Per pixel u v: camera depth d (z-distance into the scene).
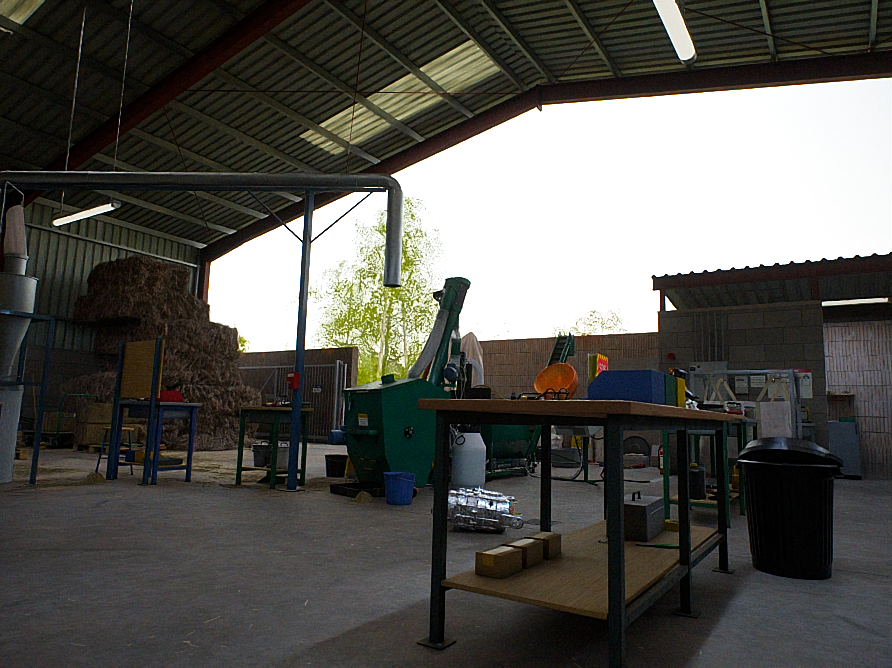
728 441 6.900
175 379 12.904
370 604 2.569
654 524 3.100
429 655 2.038
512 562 2.263
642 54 10.479
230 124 12.162
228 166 13.678
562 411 1.936
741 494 5.476
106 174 6.794
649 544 2.861
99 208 7.668
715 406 5.017
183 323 13.143
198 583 2.804
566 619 2.450
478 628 2.314
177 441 12.149
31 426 13.020
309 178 6.658
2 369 6.128
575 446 11.879
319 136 13.012
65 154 12.146
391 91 11.813
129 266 12.864
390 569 3.163
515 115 12.259
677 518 5.161
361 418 6.228
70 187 6.852
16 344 6.206
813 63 9.406
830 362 10.394
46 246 13.957
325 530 4.169
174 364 12.914
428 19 10.152
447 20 10.216
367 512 4.993
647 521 2.968
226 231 16.517
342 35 10.205
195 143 12.690
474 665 1.967
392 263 6.463
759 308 9.284
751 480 3.426
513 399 2.184
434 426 6.331
